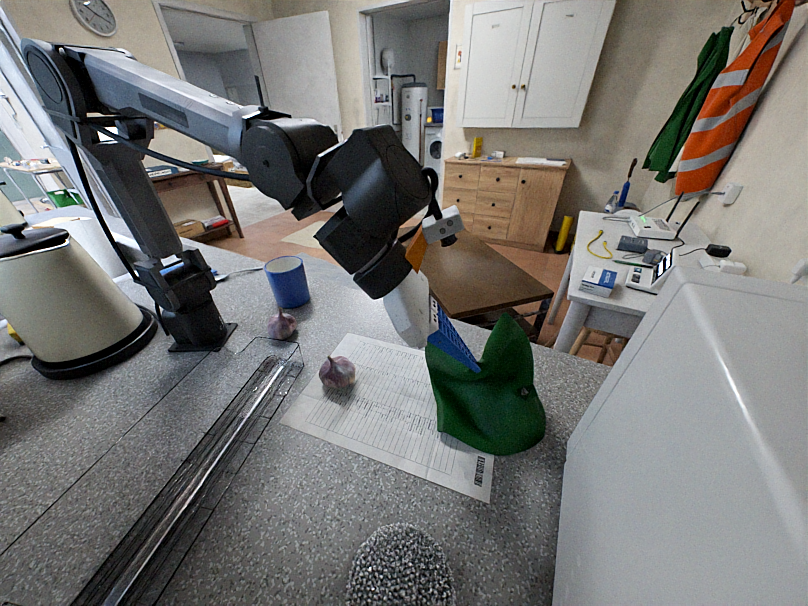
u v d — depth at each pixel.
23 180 5.241
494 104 2.586
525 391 0.359
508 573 0.276
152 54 2.560
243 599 0.266
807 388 0.121
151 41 2.532
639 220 1.336
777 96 1.120
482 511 0.318
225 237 3.477
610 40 2.192
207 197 3.273
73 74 0.284
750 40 1.188
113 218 1.234
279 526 0.312
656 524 0.145
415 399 0.439
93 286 0.483
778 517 0.089
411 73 5.918
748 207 1.087
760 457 0.102
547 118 2.448
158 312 0.550
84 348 0.487
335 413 0.423
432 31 5.386
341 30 3.086
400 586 0.261
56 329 0.459
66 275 0.450
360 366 0.497
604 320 0.949
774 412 0.113
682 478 0.137
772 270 0.881
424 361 0.502
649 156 2.018
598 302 0.891
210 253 0.905
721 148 1.304
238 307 0.656
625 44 2.166
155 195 0.416
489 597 0.263
